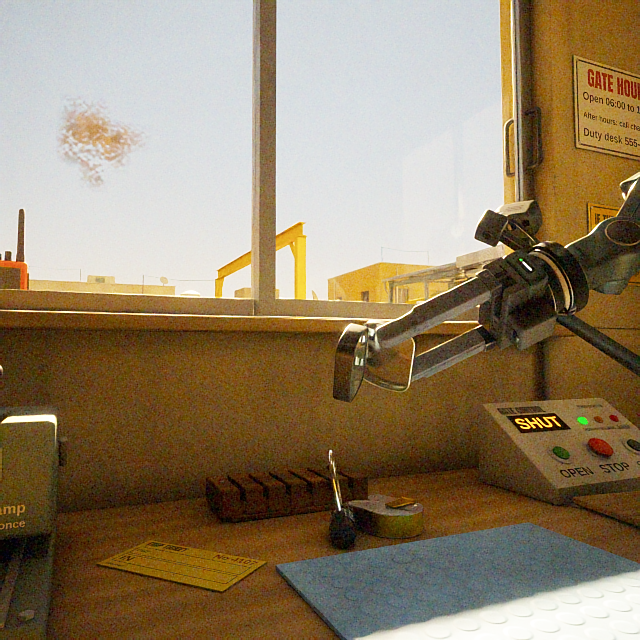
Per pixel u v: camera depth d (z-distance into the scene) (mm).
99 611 444
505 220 525
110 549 585
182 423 796
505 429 841
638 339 1208
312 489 719
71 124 856
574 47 1174
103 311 849
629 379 1189
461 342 508
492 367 1036
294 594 475
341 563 532
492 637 393
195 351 810
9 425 470
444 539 600
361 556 550
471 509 732
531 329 454
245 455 832
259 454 841
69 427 736
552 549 568
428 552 561
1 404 705
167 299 889
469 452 1004
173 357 796
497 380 1039
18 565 453
